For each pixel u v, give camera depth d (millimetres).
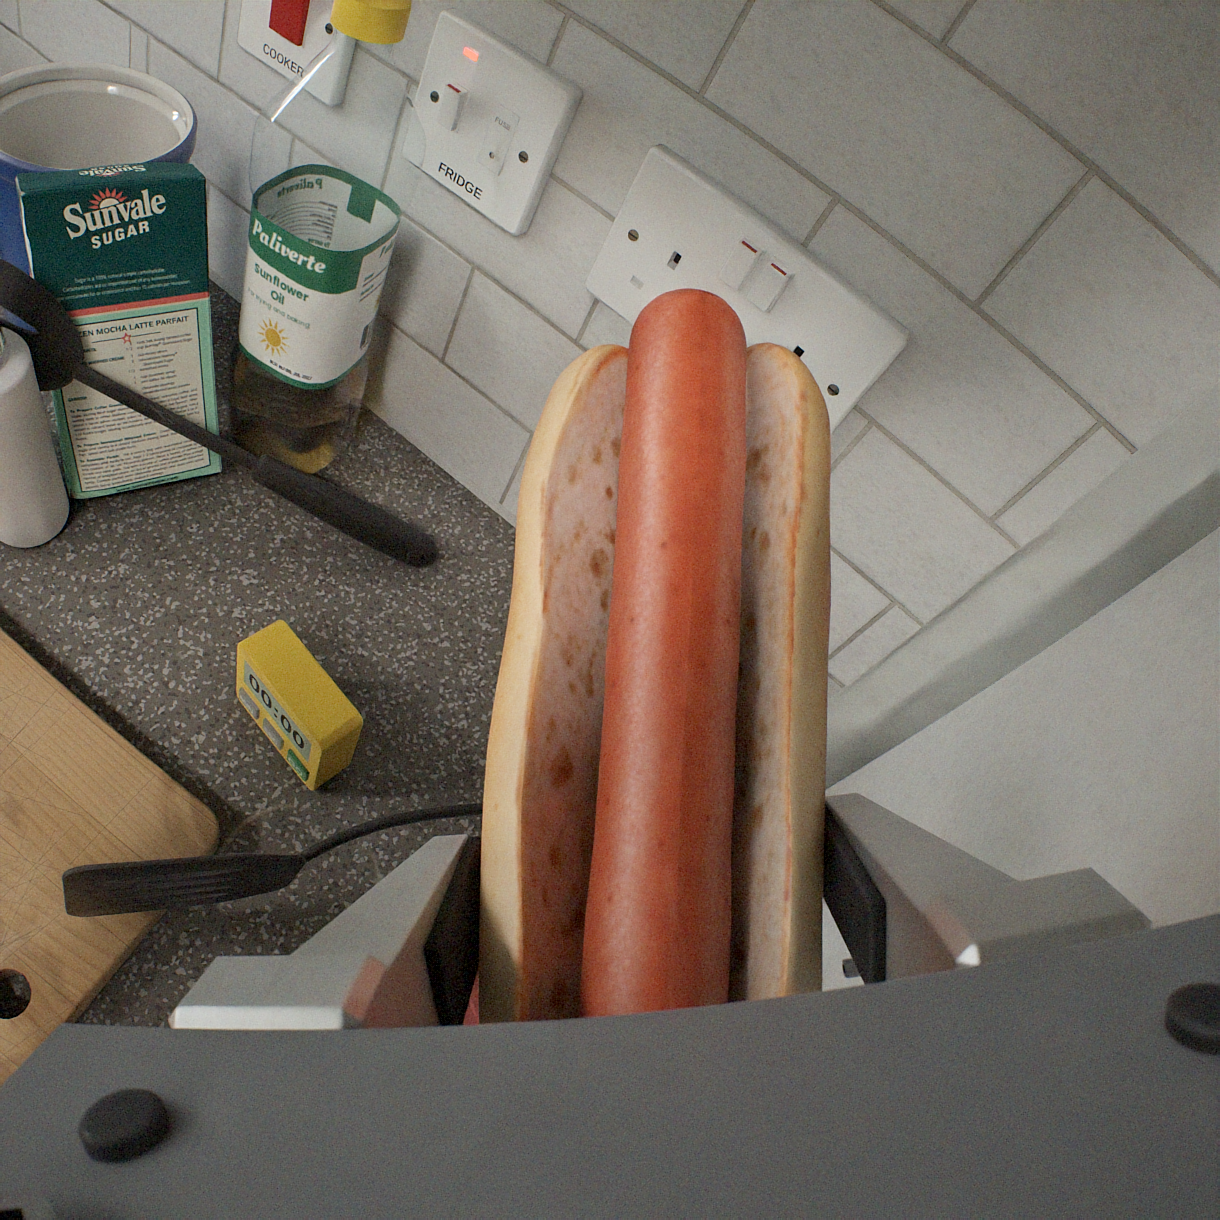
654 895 99
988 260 316
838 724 538
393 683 467
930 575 424
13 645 366
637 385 121
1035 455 356
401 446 556
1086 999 52
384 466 542
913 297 342
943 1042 51
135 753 370
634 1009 94
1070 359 323
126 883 293
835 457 411
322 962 75
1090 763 267
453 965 98
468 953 106
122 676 402
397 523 487
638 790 105
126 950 327
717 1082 50
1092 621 335
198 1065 54
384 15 302
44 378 364
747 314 377
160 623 425
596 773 124
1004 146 286
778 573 119
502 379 490
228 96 453
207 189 512
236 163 485
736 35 308
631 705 109
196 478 478
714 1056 53
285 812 405
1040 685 341
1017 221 301
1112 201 277
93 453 411
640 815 103
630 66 337
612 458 130
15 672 361
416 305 487
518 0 339
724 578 114
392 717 456
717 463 116
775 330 375
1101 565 379
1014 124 279
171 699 408
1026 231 301
